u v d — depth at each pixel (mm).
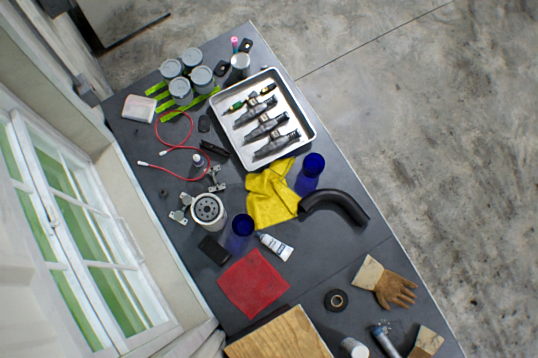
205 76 1705
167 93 1806
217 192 1719
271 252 1670
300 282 1646
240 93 1808
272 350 1333
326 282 1646
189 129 1776
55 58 1211
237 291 1632
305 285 1643
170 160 1746
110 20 2657
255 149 1755
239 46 1847
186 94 1694
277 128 1776
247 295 1628
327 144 1767
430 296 1633
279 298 1631
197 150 1756
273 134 1736
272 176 1715
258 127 1739
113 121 1781
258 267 1652
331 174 1740
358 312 1621
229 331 1601
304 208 1654
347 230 1691
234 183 1728
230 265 1657
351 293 1637
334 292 1619
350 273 1654
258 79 1811
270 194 1697
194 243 1674
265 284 1639
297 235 1685
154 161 1745
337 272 1655
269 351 1332
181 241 1675
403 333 1601
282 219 1696
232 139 1764
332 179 1736
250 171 1739
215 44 1864
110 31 2760
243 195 1718
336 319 1614
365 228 1693
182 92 1692
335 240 1682
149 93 1806
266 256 1667
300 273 1653
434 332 1573
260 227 1670
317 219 1700
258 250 1671
